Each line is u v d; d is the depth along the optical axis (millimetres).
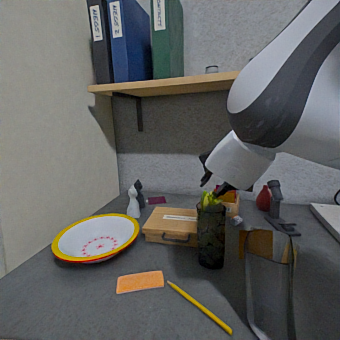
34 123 585
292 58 169
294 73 167
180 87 673
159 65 634
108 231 634
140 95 855
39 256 555
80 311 394
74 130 727
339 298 421
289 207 777
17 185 546
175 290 426
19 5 565
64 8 689
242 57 762
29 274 497
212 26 772
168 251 546
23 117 556
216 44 779
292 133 193
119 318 375
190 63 820
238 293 415
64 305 410
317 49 159
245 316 372
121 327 361
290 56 170
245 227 649
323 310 395
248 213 739
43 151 614
